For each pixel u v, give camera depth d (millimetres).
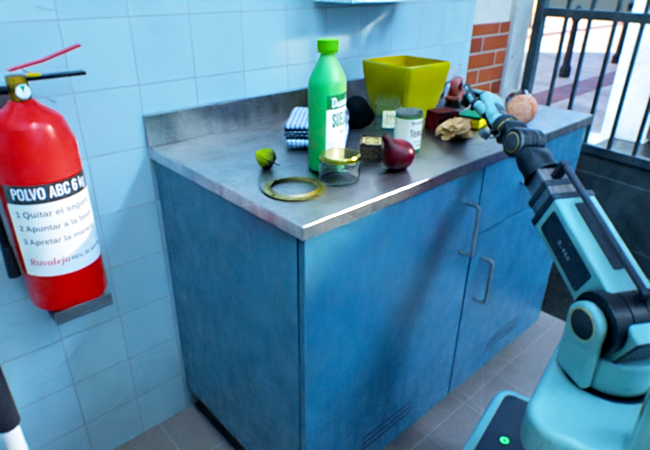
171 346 1541
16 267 1054
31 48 1031
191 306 1393
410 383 1389
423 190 1088
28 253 1027
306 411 1093
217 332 1313
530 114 1455
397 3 1690
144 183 1299
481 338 1626
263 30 1381
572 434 843
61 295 1075
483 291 1509
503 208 1407
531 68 2457
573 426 858
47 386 1310
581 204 1003
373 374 1234
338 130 1082
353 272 1035
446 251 1270
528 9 2385
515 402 1359
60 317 1068
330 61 1027
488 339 1670
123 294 1368
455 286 1372
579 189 994
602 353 890
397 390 1351
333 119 1061
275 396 1172
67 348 1311
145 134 1251
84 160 1178
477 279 1452
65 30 1061
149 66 1205
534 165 1091
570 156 1607
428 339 1371
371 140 1188
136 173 1275
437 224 1196
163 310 1475
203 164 1152
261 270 1045
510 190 1398
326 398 1129
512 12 2336
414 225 1129
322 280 976
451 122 1312
